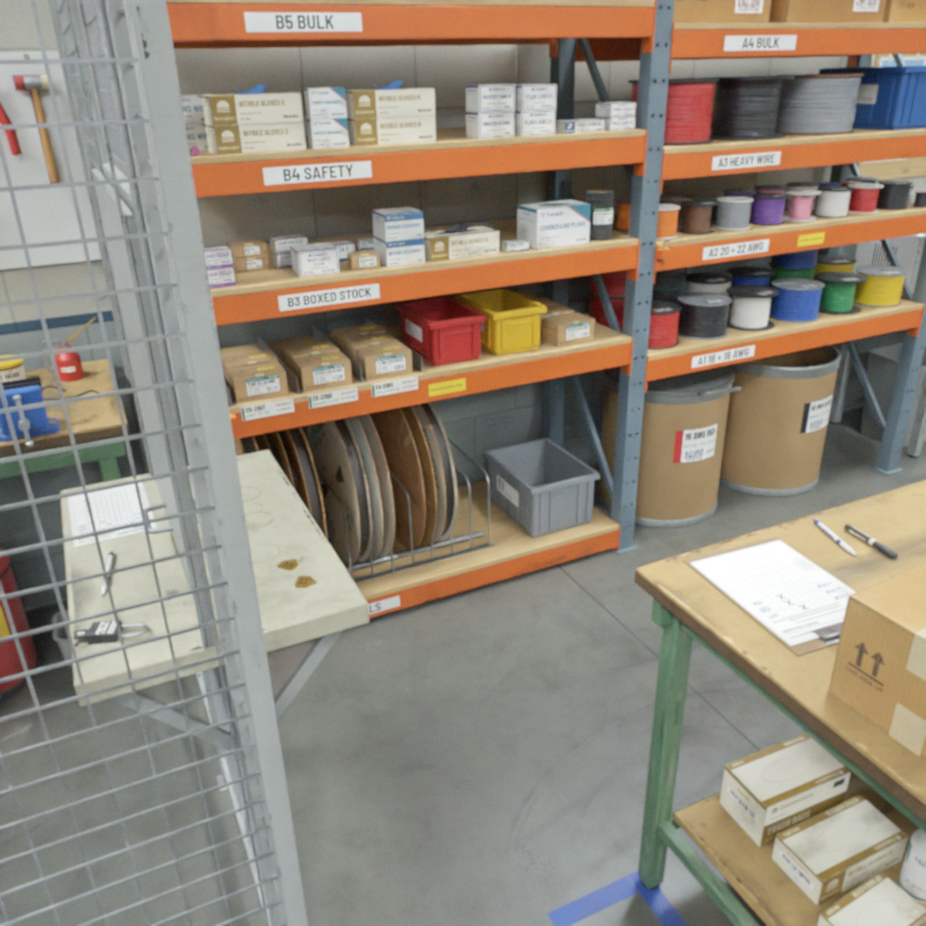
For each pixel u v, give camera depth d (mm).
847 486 3739
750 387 3516
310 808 2166
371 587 2879
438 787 2219
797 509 3557
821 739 1312
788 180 3770
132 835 2102
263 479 1789
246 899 1930
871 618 1169
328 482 2994
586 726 2412
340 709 2501
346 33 2128
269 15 2037
